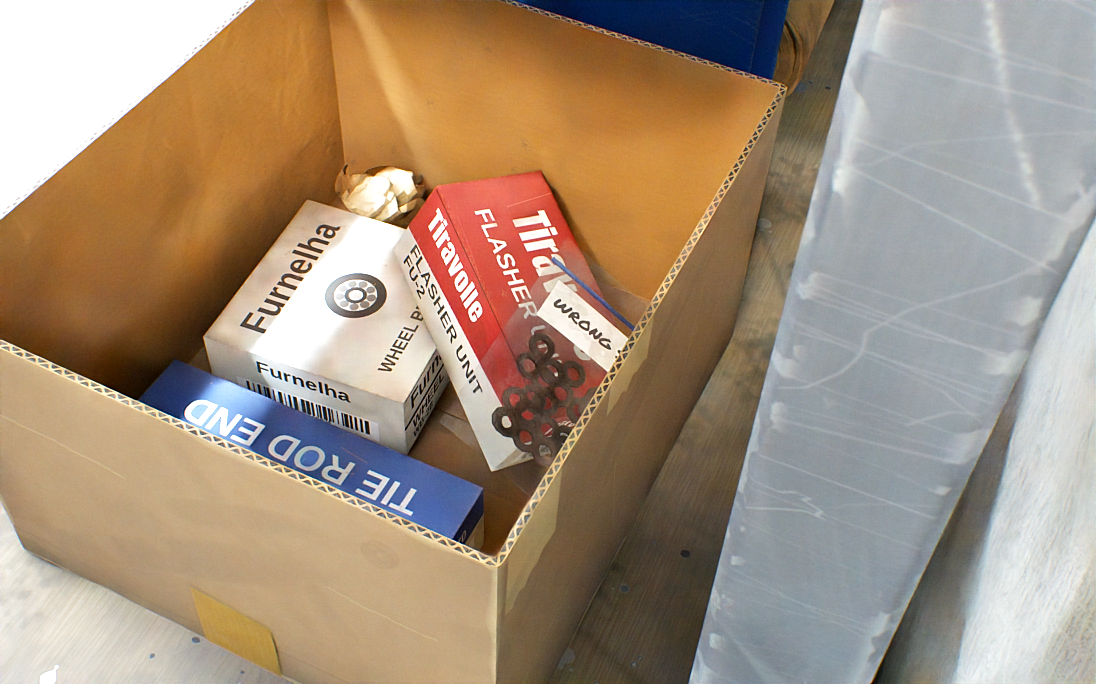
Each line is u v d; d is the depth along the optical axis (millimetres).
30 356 561
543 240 745
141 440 564
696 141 751
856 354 224
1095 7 165
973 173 189
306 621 618
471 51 783
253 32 749
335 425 777
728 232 698
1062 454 476
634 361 592
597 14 818
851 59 187
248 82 762
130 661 686
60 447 611
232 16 728
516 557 518
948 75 180
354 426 770
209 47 715
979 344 211
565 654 696
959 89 181
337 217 832
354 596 575
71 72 1325
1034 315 204
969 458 233
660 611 715
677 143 759
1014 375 216
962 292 205
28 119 1275
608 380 563
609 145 784
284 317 774
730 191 657
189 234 762
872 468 243
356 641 607
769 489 260
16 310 647
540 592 589
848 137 193
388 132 866
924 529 249
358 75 842
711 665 317
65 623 699
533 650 620
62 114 1282
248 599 633
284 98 805
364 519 519
